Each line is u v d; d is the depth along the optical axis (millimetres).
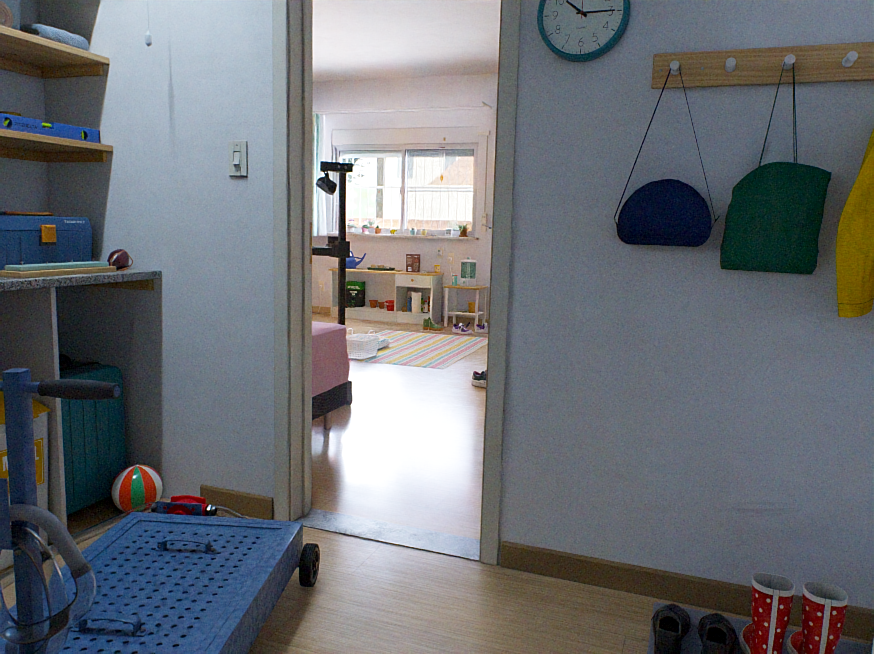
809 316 1844
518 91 2039
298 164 2375
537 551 2179
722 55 1825
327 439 3495
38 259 2372
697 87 1871
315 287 8469
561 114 2004
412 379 4914
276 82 2299
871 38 1722
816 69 1755
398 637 1833
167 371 2621
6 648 1198
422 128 7768
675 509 2027
